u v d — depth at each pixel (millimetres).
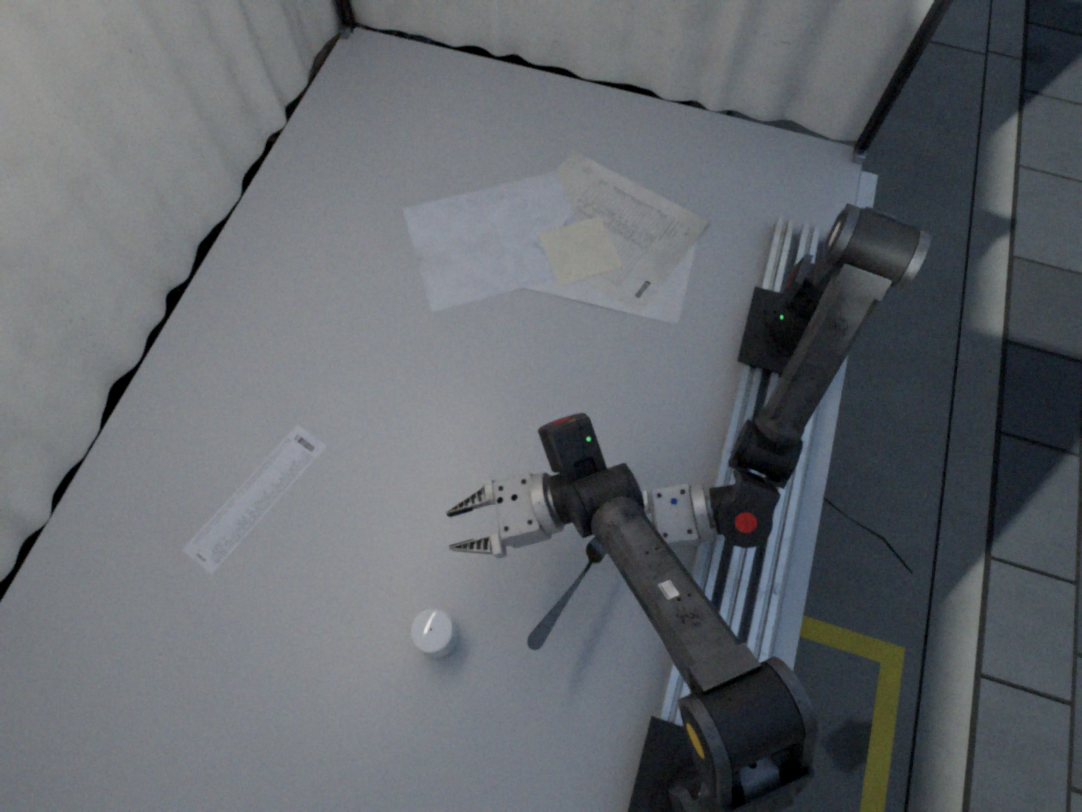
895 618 1732
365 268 1227
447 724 946
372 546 1039
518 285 1212
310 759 929
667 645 612
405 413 1121
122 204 1034
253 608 1004
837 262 747
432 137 1342
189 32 1064
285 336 1175
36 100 854
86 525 1050
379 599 1010
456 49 1622
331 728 944
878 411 1946
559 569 1026
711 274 1223
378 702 956
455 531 1048
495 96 1383
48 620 997
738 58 1262
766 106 1329
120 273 1066
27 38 820
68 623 995
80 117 921
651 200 1278
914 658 1695
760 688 538
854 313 755
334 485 1075
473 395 1134
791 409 842
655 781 887
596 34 1306
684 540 901
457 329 1180
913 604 1745
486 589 1015
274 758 929
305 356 1160
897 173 2270
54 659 976
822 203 1283
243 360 1158
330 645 985
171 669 972
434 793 914
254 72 1229
